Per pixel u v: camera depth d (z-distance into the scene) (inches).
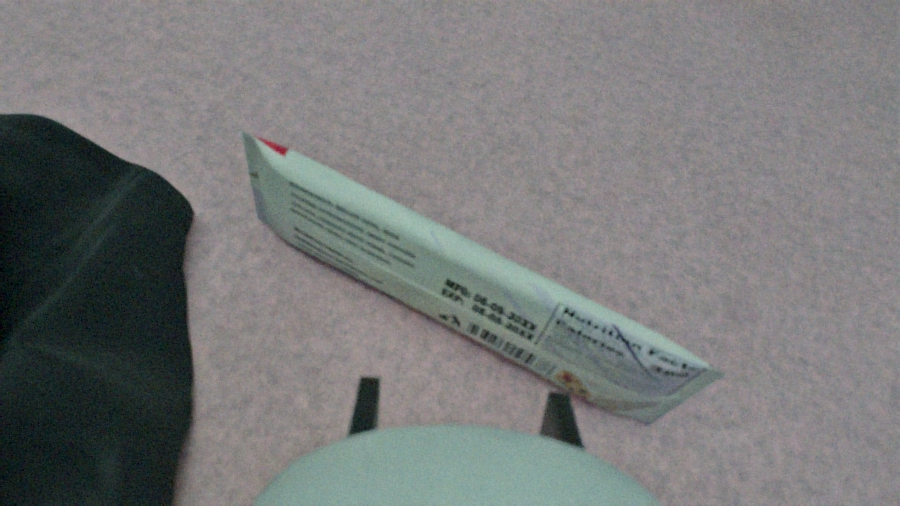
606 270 8.42
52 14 9.53
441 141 9.35
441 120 9.63
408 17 11.08
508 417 6.93
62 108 8.47
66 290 6.08
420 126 9.47
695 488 6.81
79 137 8.08
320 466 3.30
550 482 3.08
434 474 3.03
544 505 2.92
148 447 5.36
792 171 10.34
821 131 11.15
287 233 7.34
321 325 7.20
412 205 8.51
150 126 8.55
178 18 9.98
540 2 12.11
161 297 6.65
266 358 6.85
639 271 8.51
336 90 9.62
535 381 7.25
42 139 7.70
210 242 7.61
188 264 7.38
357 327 7.27
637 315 8.06
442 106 9.82
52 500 5.54
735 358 7.92
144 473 5.25
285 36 10.18
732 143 10.52
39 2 9.64
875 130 11.44
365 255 6.73
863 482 7.21
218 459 6.15
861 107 11.82
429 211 8.50
